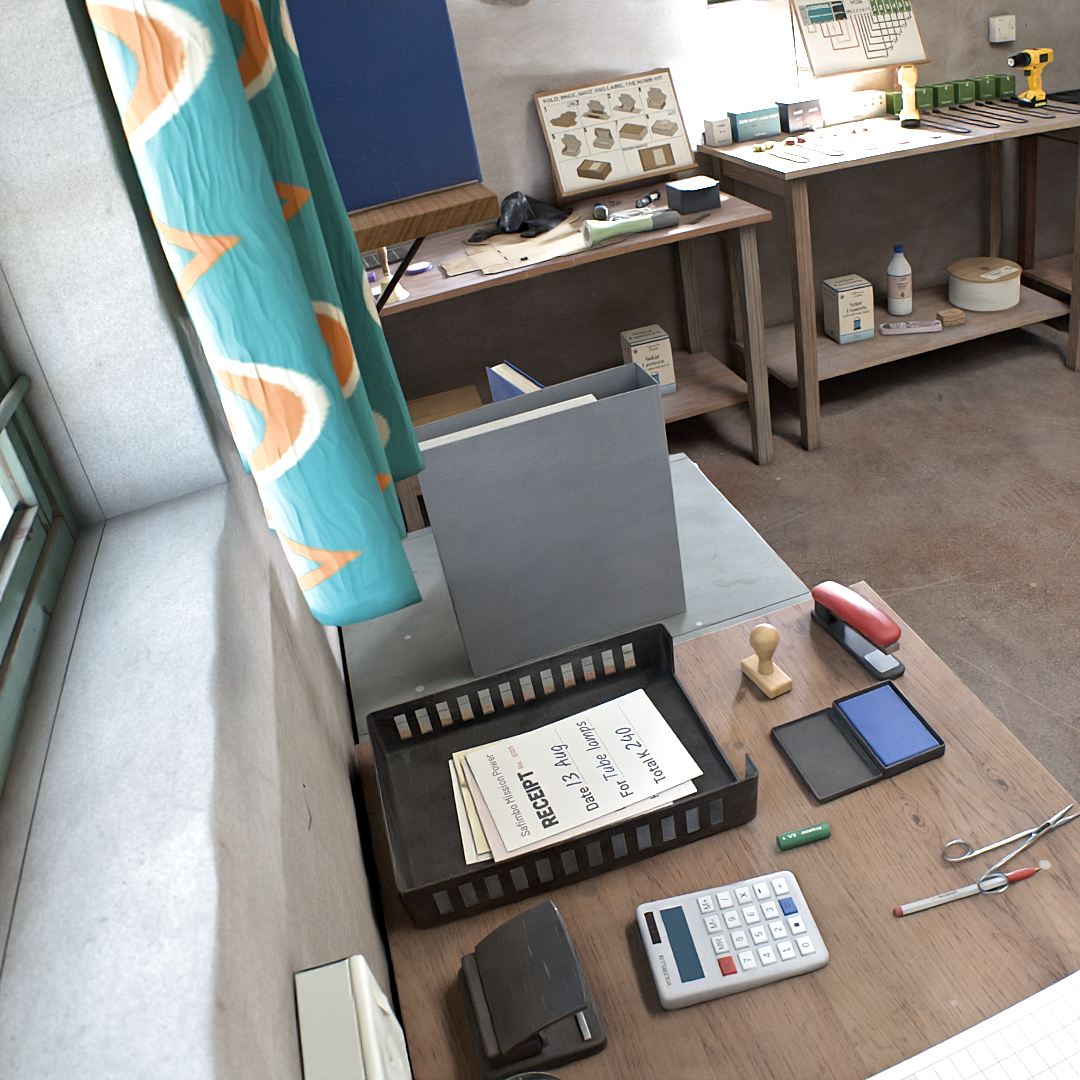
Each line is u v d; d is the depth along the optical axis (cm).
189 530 73.8
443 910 86.8
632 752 99.0
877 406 310.3
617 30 272.3
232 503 78.4
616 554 116.0
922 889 78.6
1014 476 260.8
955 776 88.2
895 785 89.0
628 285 313.5
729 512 140.6
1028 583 221.3
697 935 78.0
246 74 45.5
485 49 266.5
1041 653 200.9
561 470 108.6
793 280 268.0
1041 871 77.0
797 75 289.3
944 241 333.4
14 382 70.4
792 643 109.4
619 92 276.3
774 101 288.6
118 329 71.5
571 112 275.0
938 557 237.2
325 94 83.4
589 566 115.8
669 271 314.5
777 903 79.4
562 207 287.5
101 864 45.0
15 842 47.3
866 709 96.4
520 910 85.7
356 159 87.0
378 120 85.7
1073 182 334.2
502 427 104.5
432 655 125.4
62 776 51.4
